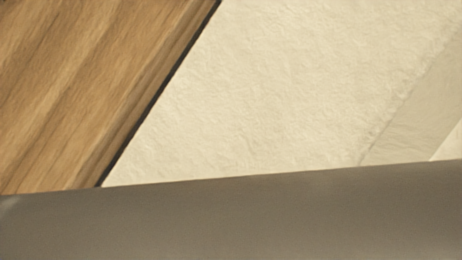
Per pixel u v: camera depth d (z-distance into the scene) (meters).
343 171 0.089
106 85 0.307
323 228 0.080
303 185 0.085
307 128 0.298
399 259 0.077
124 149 0.327
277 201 0.083
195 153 0.315
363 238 0.079
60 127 0.314
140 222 0.082
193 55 0.317
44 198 0.088
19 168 0.321
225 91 0.311
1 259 0.079
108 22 0.308
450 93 0.281
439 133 0.281
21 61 0.322
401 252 0.077
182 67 0.318
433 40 0.282
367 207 0.081
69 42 0.314
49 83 0.317
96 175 0.319
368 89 0.290
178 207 0.083
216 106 0.312
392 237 0.079
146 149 0.323
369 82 0.290
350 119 0.292
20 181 0.320
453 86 0.280
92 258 0.079
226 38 0.312
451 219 0.079
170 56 0.307
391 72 0.287
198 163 0.314
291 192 0.084
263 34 0.306
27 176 0.319
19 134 0.321
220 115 0.311
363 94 0.291
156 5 0.301
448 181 0.084
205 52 0.315
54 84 0.316
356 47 0.292
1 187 0.323
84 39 0.312
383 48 0.289
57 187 0.314
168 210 0.083
